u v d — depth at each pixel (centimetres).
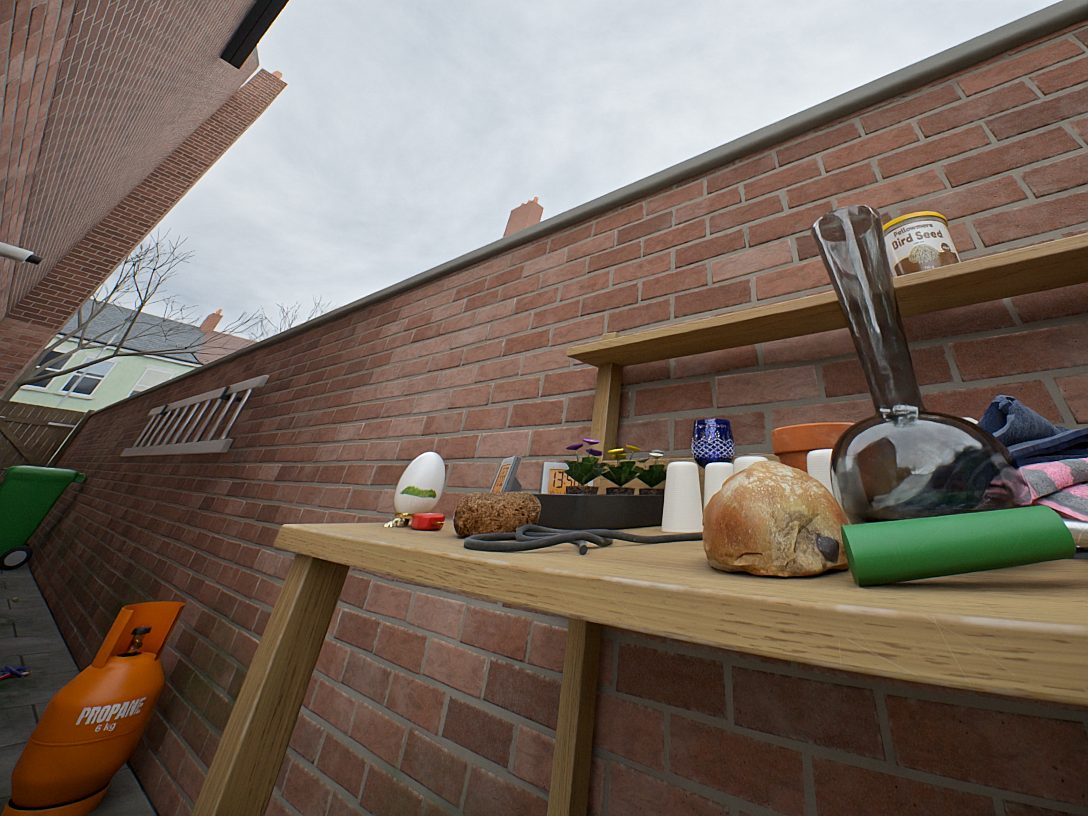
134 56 251.4
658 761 56.4
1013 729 42.0
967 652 13.9
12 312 504.6
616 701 63.1
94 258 581.0
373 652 93.6
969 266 55.4
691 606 19.2
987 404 58.5
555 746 58.7
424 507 48.2
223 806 30.2
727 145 116.6
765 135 110.3
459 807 66.3
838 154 97.4
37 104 193.3
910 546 19.6
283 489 158.6
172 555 184.7
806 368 75.4
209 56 409.7
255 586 133.7
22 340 505.4
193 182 712.2
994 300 65.0
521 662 74.5
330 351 206.8
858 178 90.8
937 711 45.6
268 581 131.5
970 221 73.4
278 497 157.5
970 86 87.4
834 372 72.5
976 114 83.4
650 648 64.9
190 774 103.5
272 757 33.5
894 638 15.1
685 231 111.8
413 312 177.2
